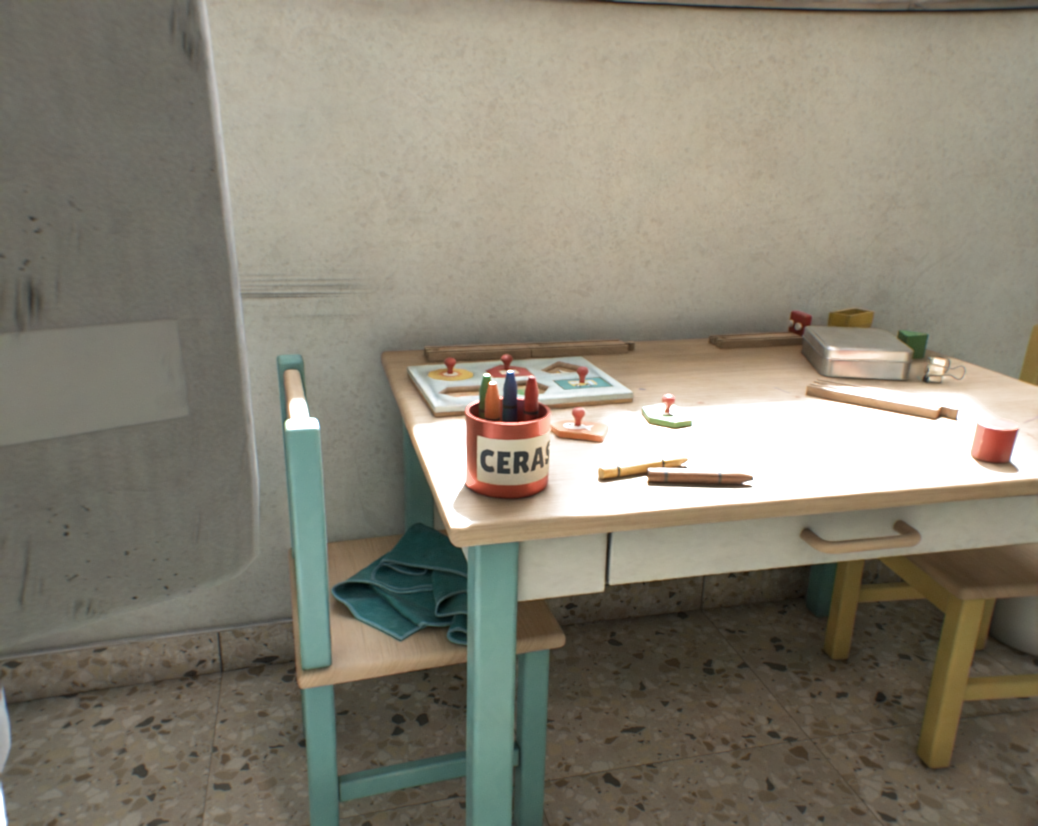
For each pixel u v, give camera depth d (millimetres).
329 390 1227
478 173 1175
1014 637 1443
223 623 1312
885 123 1303
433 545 1077
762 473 814
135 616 1273
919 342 1221
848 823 1080
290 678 1313
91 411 270
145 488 288
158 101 258
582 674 1336
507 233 1213
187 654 1302
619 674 1340
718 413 981
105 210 257
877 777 1156
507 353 1182
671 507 739
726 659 1387
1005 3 1286
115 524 286
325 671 871
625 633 1446
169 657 1296
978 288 1447
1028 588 1082
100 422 273
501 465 729
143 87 254
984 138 1353
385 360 1168
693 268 1305
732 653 1404
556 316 1275
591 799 1097
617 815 1075
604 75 1173
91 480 277
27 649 1250
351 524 1308
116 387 273
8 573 272
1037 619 1410
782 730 1233
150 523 293
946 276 1424
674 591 1496
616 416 962
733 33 1199
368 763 1147
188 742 1183
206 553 308
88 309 262
